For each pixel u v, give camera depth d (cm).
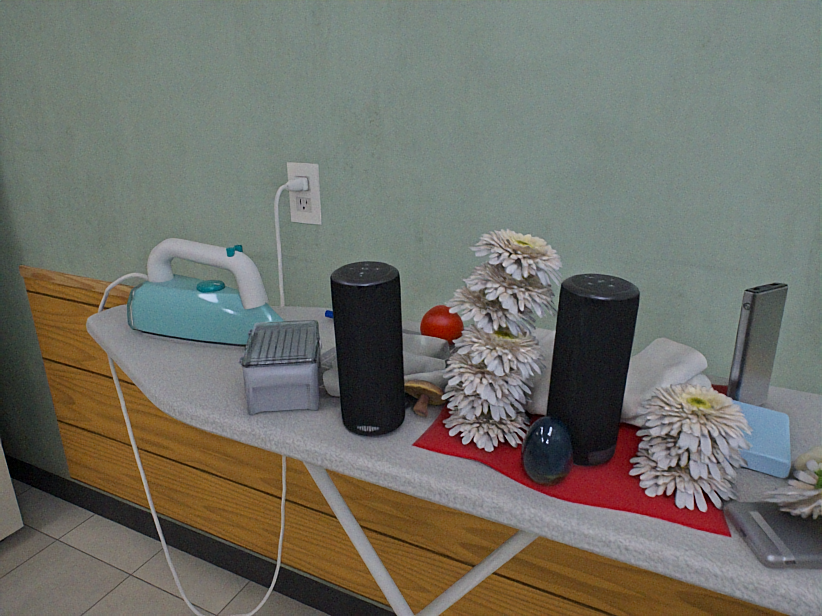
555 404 58.9
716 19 77.0
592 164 89.2
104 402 164.7
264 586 158.1
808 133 76.5
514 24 88.0
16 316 171.7
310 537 143.8
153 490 167.5
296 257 119.7
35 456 192.3
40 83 136.9
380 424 64.4
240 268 84.6
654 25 80.2
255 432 67.7
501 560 84.4
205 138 120.5
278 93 109.6
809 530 50.1
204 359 84.4
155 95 122.8
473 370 60.6
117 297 148.0
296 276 121.2
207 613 150.4
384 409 63.8
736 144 80.3
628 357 56.1
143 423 159.7
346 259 114.4
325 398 73.5
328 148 108.5
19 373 180.7
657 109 83.1
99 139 134.1
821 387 84.9
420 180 102.4
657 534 51.2
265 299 86.6
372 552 88.3
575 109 87.9
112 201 138.6
